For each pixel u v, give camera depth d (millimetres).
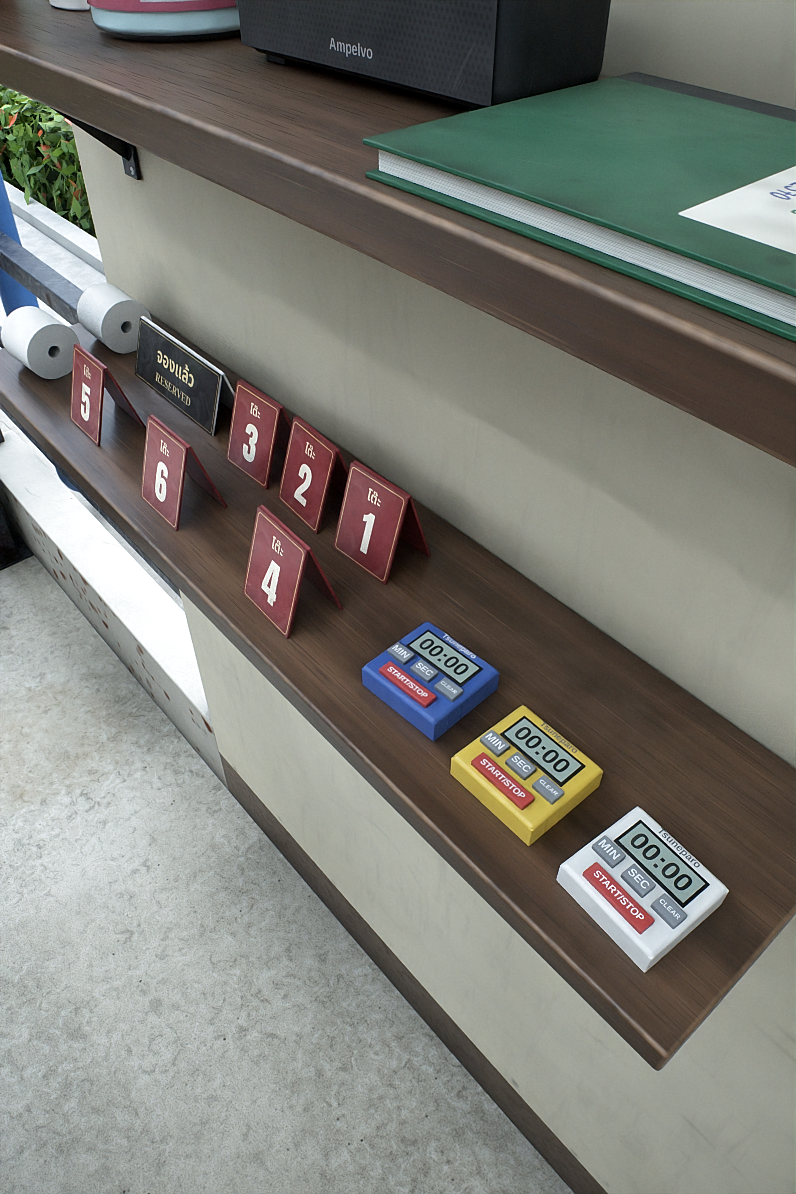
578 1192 1253
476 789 502
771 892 465
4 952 1533
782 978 633
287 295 728
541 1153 1302
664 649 571
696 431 470
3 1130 1322
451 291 274
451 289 274
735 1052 732
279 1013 1465
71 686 1992
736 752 533
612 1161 1084
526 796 483
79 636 2108
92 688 1988
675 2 368
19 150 4149
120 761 1841
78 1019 1451
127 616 1850
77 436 782
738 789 513
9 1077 1380
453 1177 1286
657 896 443
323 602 627
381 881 1275
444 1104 1362
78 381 773
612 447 524
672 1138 912
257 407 707
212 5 444
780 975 633
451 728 545
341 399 739
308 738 1227
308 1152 1310
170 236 844
